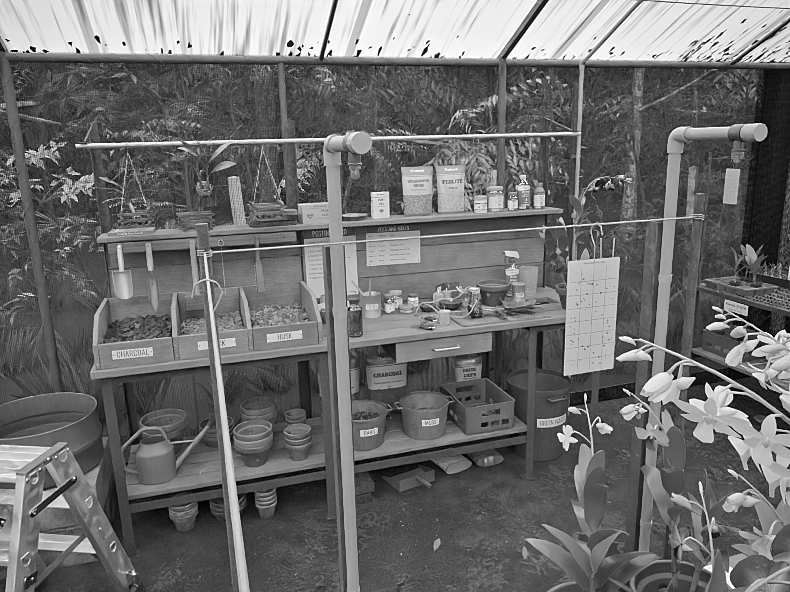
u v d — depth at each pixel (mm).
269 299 3078
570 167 3672
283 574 2579
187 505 2842
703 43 3628
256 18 2840
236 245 2946
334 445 1045
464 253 3496
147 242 2826
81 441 2652
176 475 2841
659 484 1137
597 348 1097
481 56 3445
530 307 3218
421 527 2869
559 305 3278
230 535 957
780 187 4230
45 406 2941
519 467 3371
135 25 2762
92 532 2212
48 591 2517
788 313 3360
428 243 3419
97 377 2479
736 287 3710
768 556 788
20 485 1883
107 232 2947
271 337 2676
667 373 558
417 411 3066
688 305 1135
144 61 2906
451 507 3019
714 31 3553
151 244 2833
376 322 3059
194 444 2849
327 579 2543
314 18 2901
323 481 3283
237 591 981
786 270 4409
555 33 3333
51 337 3046
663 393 603
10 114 2791
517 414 3413
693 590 1105
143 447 2750
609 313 1089
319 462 2932
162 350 2553
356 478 3114
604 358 1107
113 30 2775
